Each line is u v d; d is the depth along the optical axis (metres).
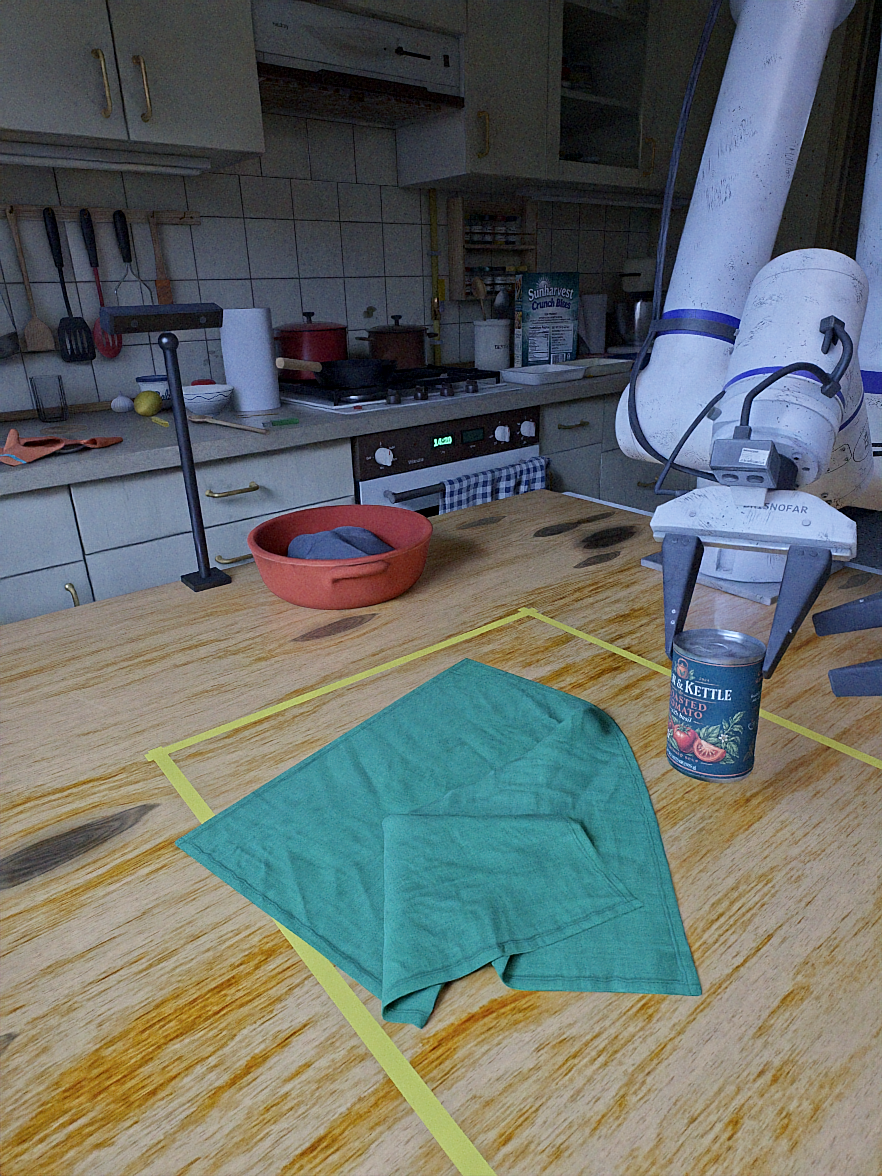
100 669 0.905
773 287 0.634
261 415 1.699
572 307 2.372
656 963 0.493
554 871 0.569
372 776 0.690
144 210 1.782
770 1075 0.423
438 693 0.828
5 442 1.470
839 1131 0.394
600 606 1.041
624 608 1.033
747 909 0.534
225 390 1.681
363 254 2.202
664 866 0.574
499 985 0.482
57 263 1.679
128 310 0.973
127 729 0.778
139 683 0.870
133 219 1.772
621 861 0.580
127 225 1.779
